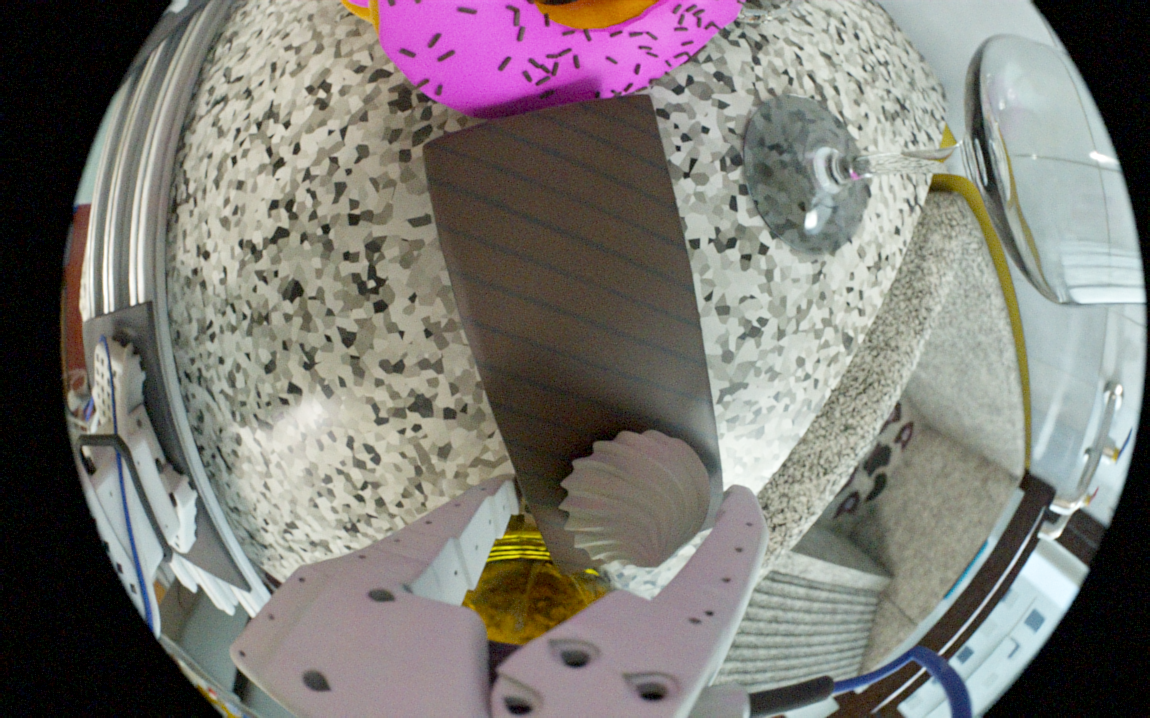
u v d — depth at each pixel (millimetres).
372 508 134
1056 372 213
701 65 123
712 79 125
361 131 106
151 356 75
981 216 222
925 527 601
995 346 277
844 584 520
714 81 125
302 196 106
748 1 119
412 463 133
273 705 321
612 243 90
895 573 595
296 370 117
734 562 67
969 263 234
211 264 100
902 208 153
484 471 139
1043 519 312
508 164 82
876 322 240
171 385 95
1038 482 376
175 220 88
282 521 126
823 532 680
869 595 564
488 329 88
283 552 129
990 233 225
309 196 107
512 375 92
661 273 93
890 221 153
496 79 74
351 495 131
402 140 110
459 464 137
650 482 85
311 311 115
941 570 487
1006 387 302
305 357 118
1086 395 151
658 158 87
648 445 91
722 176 133
